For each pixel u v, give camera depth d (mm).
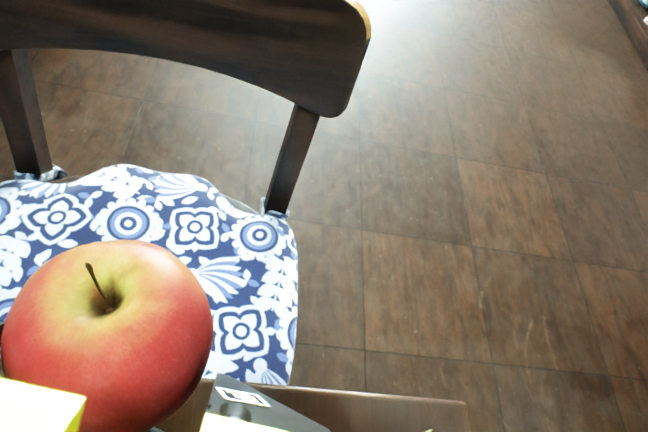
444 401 395
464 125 1675
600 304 1367
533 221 1491
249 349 594
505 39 2058
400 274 1271
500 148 1650
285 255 688
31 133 647
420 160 1529
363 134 1536
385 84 1703
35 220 625
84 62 1439
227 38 581
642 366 1281
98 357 142
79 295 152
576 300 1356
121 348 144
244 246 673
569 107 1882
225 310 615
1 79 590
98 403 142
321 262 1238
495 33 2068
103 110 1354
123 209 663
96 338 144
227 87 1516
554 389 1185
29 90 624
